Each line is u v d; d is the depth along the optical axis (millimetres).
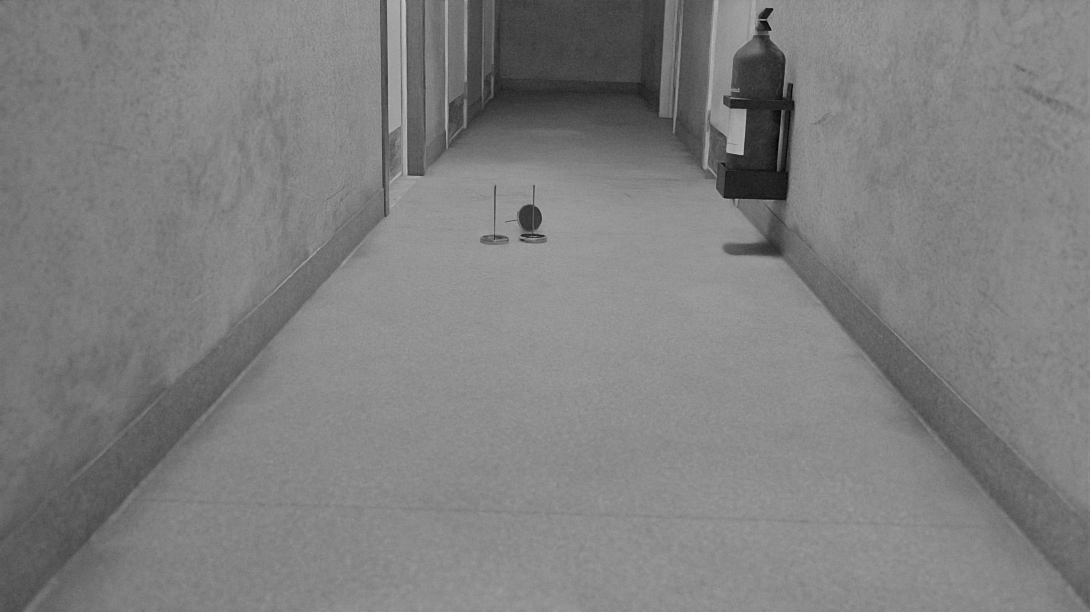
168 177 1641
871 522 1510
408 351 2200
